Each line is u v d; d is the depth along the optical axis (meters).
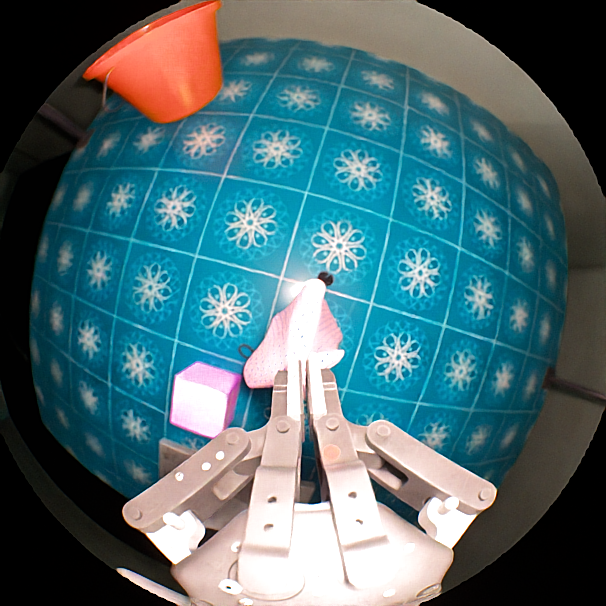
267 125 0.346
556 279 0.357
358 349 0.355
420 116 0.347
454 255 0.353
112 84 0.159
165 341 0.353
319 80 0.343
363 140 0.348
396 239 0.352
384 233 0.352
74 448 0.357
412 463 0.062
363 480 0.055
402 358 0.356
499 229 0.353
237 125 0.345
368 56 0.341
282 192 0.349
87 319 0.350
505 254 0.354
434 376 0.357
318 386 0.101
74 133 0.276
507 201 0.352
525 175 0.350
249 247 0.351
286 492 0.053
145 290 0.351
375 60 0.342
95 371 0.353
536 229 0.353
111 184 0.345
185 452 0.341
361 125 0.347
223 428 0.289
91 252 0.348
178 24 0.090
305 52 0.340
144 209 0.347
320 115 0.346
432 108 0.346
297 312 0.149
